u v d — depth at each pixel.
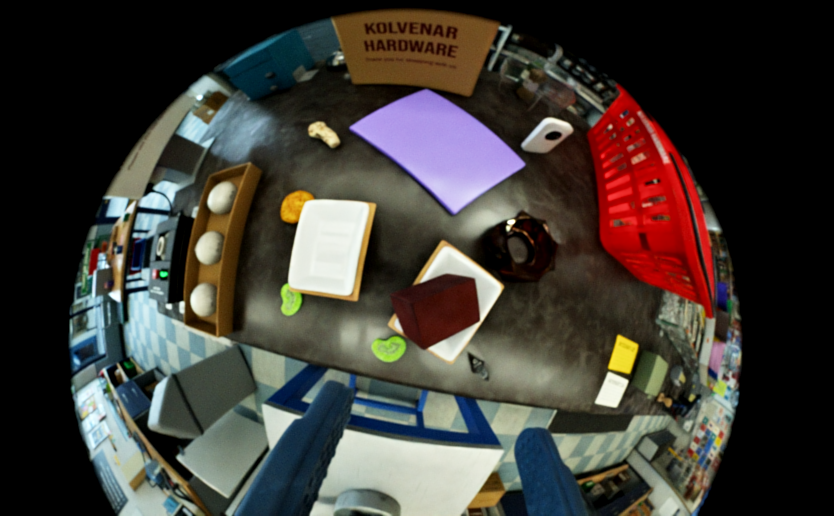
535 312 0.278
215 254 0.213
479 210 0.241
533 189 0.224
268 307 0.278
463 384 0.310
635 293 0.258
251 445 1.032
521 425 1.349
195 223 0.195
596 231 0.233
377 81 0.151
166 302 0.208
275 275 0.265
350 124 0.195
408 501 0.356
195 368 0.764
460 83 0.136
